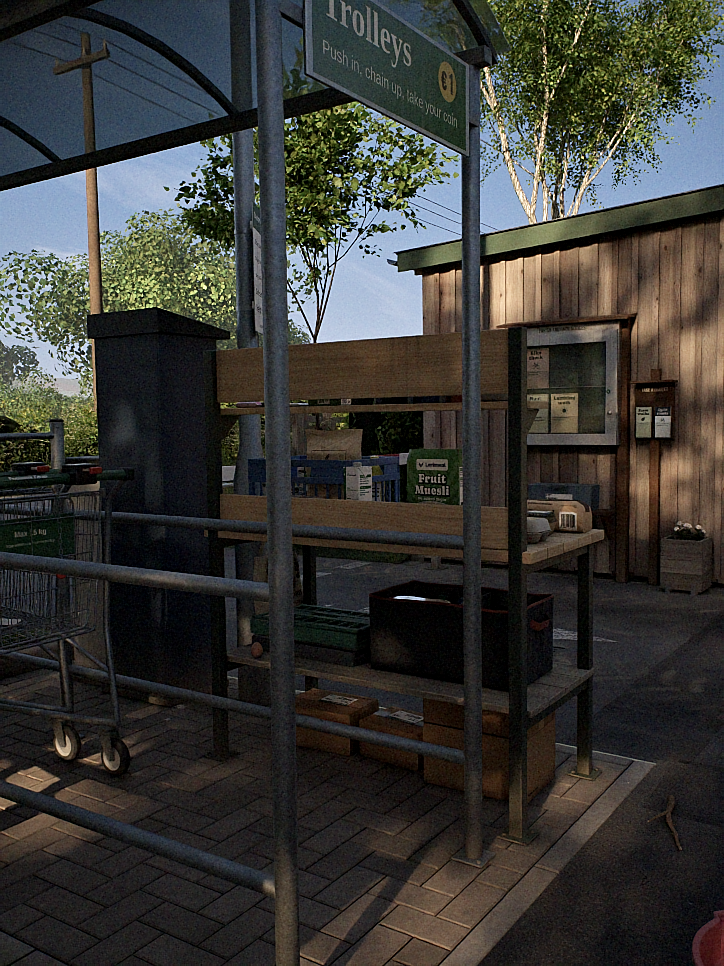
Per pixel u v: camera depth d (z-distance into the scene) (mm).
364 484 2856
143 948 2044
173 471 3740
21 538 2773
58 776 3039
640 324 6325
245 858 2449
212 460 3100
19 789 2228
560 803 2770
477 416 2328
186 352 3781
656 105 15267
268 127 1624
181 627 3808
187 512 3815
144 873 2379
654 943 2037
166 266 49534
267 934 2090
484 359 2513
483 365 2516
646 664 4300
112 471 2886
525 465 2473
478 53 2244
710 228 6022
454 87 2147
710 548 6094
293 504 2938
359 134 10354
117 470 2907
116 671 3944
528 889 2271
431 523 2647
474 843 2410
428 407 2653
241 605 3722
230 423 3183
